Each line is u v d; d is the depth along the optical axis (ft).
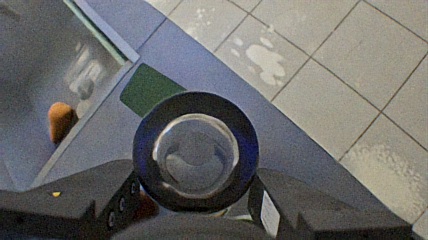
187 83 1.272
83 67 2.554
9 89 2.576
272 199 0.357
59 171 1.436
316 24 4.059
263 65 4.212
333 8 4.014
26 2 2.321
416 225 3.050
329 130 3.693
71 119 2.389
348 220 0.244
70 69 2.616
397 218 0.247
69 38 2.727
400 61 3.524
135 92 1.233
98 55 2.516
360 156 3.478
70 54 2.665
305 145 1.042
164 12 5.097
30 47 2.653
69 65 2.634
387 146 3.382
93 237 0.249
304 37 4.083
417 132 3.275
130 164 0.454
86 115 1.439
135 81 1.246
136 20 1.466
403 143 3.314
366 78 3.651
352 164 3.497
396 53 3.563
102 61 2.481
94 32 1.707
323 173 0.998
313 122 3.791
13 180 1.726
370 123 3.519
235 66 4.370
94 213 0.252
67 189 0.320
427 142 3.204
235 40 4.466
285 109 3.964
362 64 3.707
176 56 1.324
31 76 2.830
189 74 1.279
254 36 4.368
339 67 3.814
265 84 4.144
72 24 2.761
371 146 3.456
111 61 2.441
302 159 1.035
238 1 4.605
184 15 4.922
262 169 0.489
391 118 3.431
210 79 1.237
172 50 1.340
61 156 1.452
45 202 0.231
